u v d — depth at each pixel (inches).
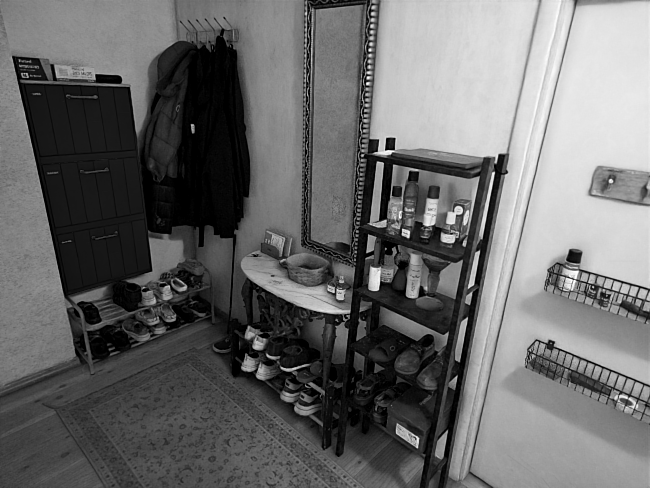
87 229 97.72
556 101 54.95
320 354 90.63
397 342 72.55
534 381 65.91
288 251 94.03
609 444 60.62
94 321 97.50
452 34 59.54
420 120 65.94
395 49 66.09
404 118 67.79
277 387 89.71
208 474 76.38
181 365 104.16
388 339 70.00
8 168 82.80
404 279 68.14
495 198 55.55
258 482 75.26
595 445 61.98
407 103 66.81
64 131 89.02
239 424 87.36
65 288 97.85
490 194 61.05
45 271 92.44
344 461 80.35
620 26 49.02
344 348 91.06
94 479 75.00
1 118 80.00
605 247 55.03
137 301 100.92
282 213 94.83
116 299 105.55
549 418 65.71
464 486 76.78
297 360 84.17
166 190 108.11
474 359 68.75
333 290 79.35
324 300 77.69
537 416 66.97
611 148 52.14
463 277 55.83
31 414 88.29
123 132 97.30
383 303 64.79
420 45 63.13
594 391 56.24
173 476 75.77
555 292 57.12
